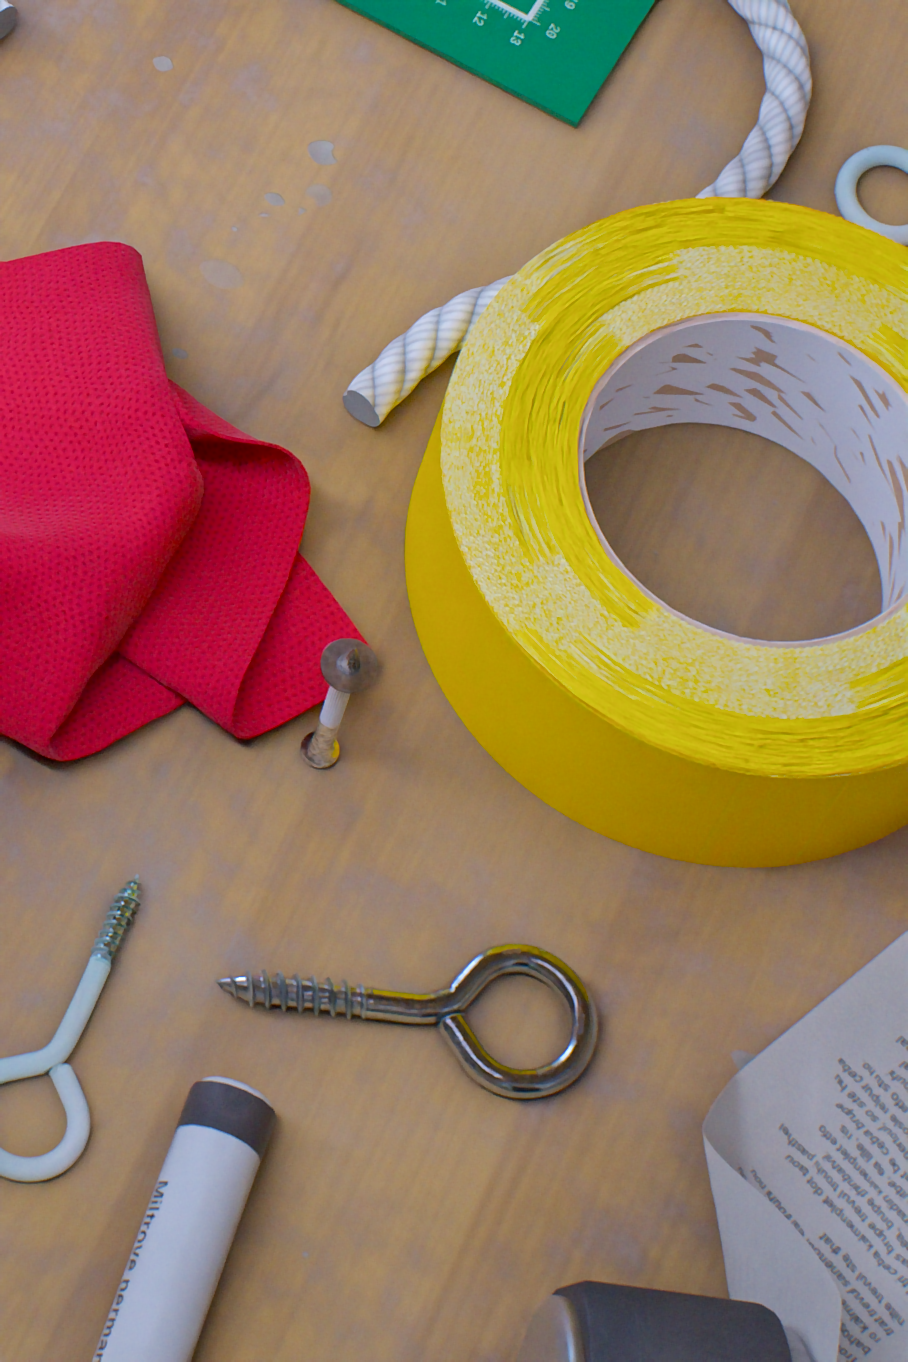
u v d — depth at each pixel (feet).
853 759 2.657
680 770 2.669
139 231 3.010
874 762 2.657
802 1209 2.663
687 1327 2.388
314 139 3.063
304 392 2.951
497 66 3.096
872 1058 2.721
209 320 2.976
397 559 2.887
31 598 2.743
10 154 3.036
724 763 2.650
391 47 3.111
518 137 3.077
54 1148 2.650
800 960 2.755
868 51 3.141
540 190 3.054
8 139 3.043
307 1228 2.635
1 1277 2.604
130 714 2.787
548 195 3.053
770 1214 2.493
